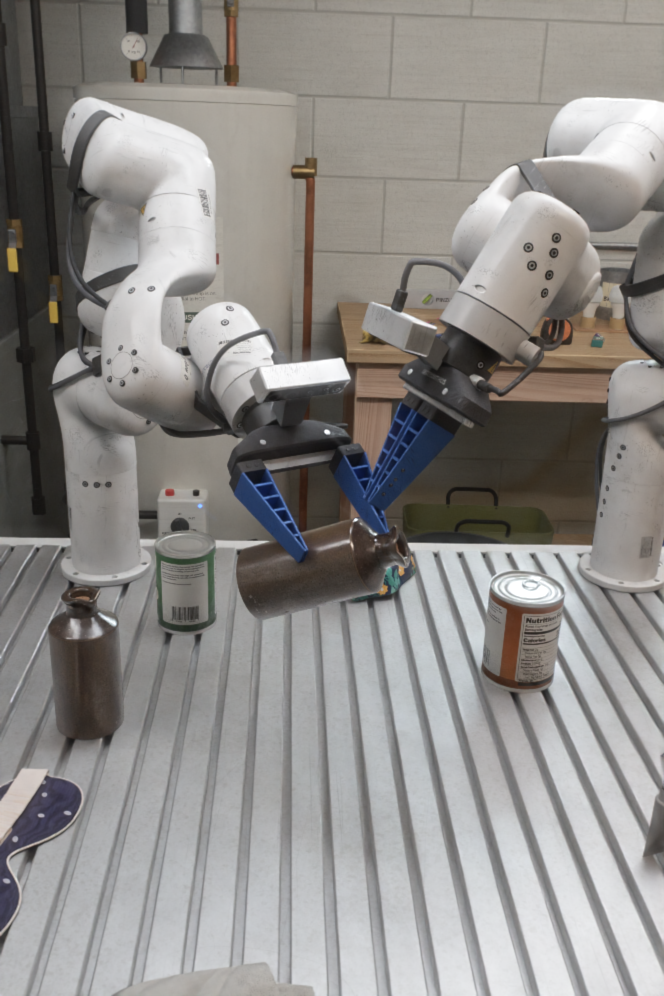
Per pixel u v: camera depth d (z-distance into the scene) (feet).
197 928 2.516
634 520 4.338
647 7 8.259
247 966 2.332
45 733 3.274
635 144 3.150
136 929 2.501
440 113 8.518
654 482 4.268
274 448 2.913
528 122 8.570
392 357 7.232
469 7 8.213
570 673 3.760
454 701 3.566
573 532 10.078
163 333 3.860
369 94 8.441
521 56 8.369
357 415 7.532
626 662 3.840
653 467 4.243
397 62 8.354
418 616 4.137
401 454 2.777
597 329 8.157
